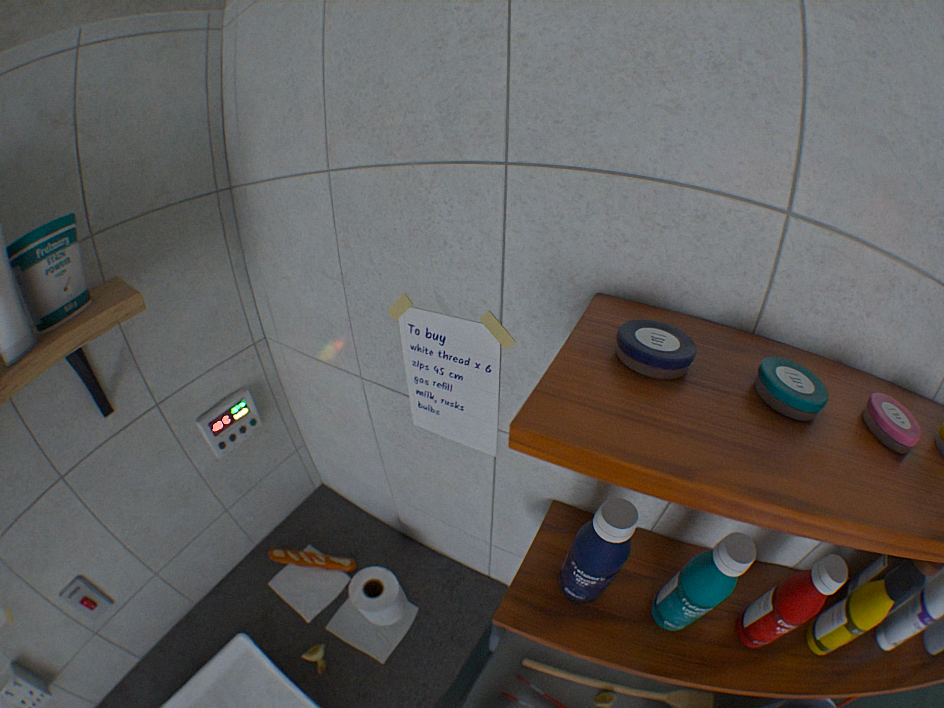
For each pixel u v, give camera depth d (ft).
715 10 0.466
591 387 0.633
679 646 0.951
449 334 1.411
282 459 2.654
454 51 0.832
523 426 0.548
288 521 2.741
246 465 2.316
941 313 0.452
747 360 0.721
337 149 1.211
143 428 1.507
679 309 0.946
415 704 1.581
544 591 1.220
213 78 1.232
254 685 1.457
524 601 1.186
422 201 1.170
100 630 0.996
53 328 0.677
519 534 1.933
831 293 0.676
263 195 1.560
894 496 0.332
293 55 1.043
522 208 1.024
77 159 0.753
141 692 1.004
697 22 0.512
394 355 1.647
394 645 1.940
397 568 2.480
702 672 0.836
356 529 2.758
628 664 0.927
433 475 2.026
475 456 1.737
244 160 1.503
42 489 0.831
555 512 1.549
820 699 0.954
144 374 1.477
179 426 1.751
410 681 1.722
